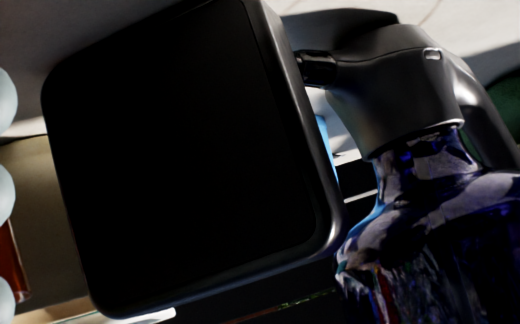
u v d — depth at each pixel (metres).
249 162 0.278
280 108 0.276
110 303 0.292
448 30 0.462
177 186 0.287
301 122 0.275
